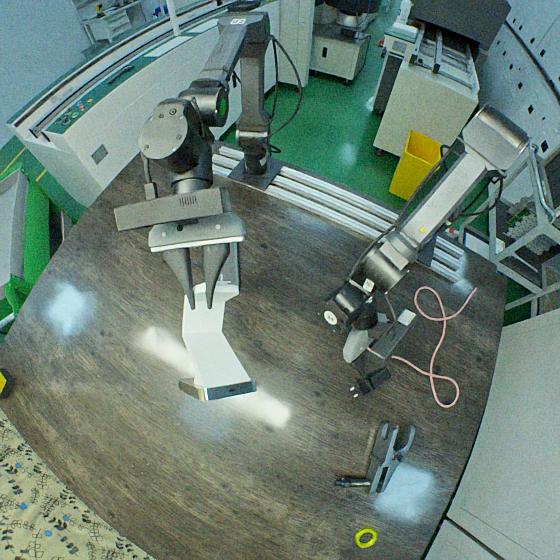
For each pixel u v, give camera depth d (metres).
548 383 0.742
